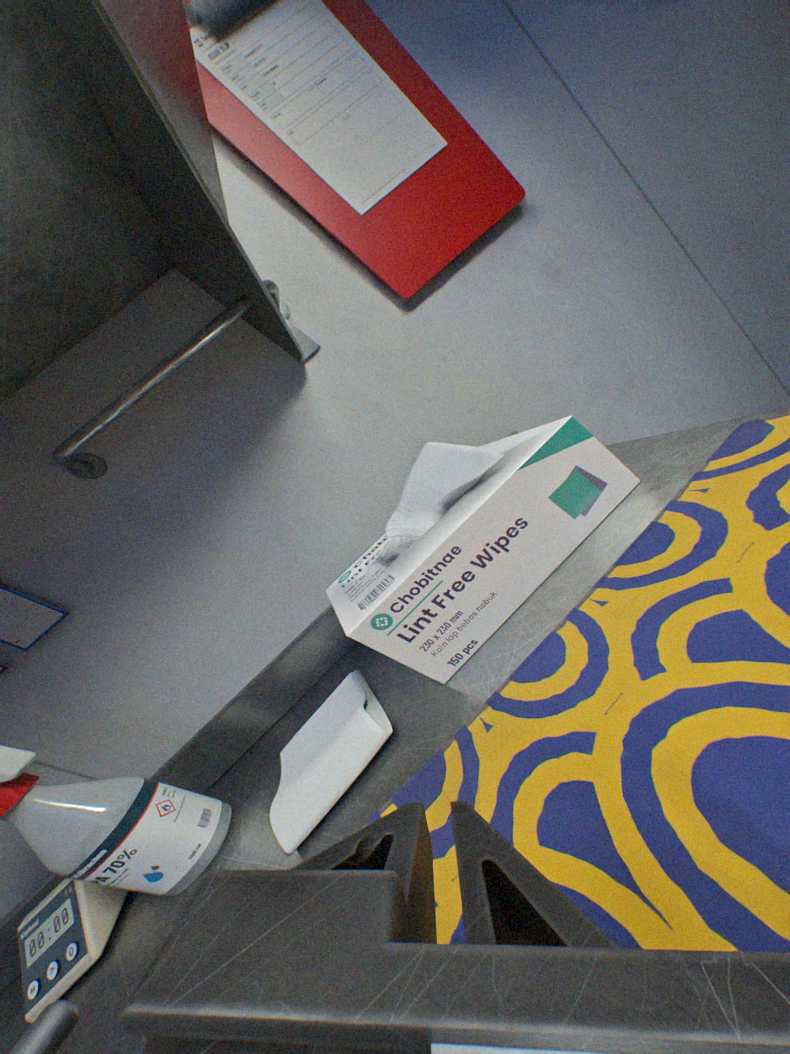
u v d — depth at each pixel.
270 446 0.371
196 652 0.381
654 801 0.121
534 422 0.450
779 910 0.089
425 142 0.355
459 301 0.402
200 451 0.354
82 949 0.271
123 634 0.359
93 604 0.348
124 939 0.271
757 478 0.191
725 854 0.102
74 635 0.348
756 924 0.090
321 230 0.354
